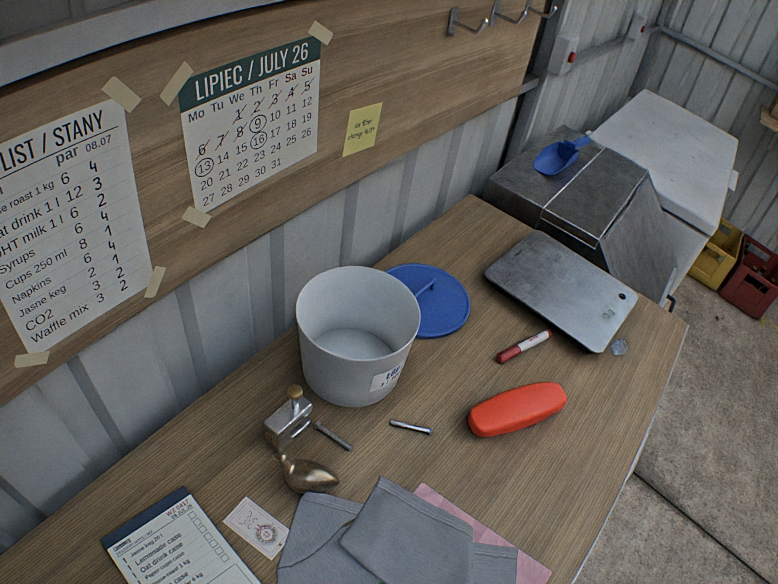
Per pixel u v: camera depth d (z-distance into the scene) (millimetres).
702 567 1524
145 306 573
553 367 934
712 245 2518
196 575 590
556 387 859
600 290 1057
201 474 699
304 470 684
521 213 1297
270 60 522
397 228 1206
